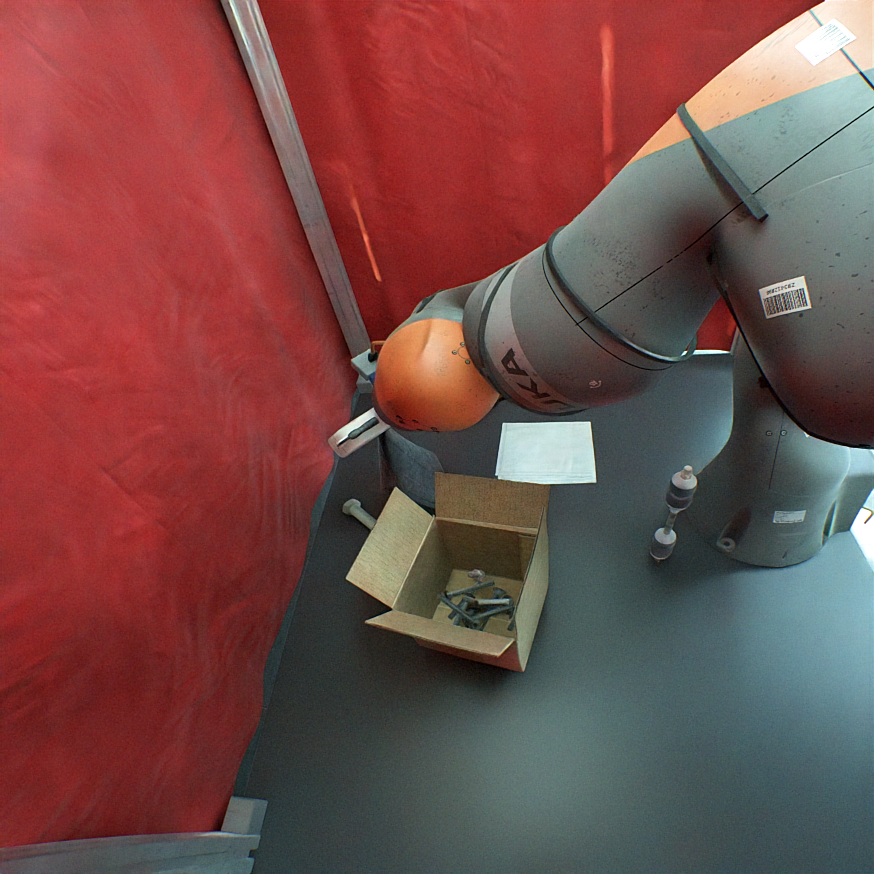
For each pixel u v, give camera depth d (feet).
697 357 3.614
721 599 2.225
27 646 1.120
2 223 1.113
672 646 2.102
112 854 1.120
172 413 1.772
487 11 2.127
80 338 1.366
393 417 1.774
